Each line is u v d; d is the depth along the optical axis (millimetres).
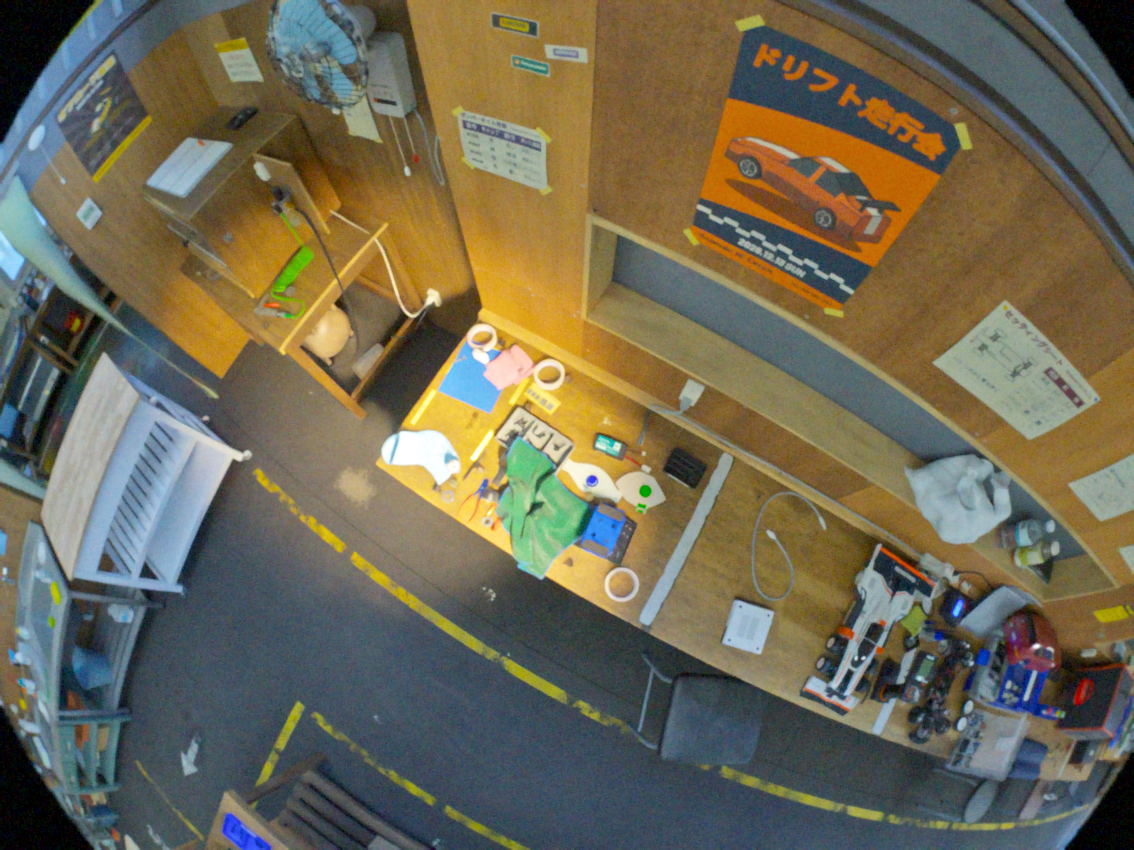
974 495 886
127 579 1371
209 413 2184
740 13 378
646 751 1714
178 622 1773
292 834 1391
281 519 2009
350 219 1632
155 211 1337
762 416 1158
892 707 1102
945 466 1000
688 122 568
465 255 1566
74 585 1402
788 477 1331
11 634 723
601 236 973
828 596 1237
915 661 1003
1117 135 151
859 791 1580
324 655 1804
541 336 1467
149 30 672
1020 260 399
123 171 1046
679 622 1216
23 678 679
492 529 1282
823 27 338
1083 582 770
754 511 1324
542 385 1417
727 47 430
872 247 564
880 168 454
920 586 1118
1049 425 543
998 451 695
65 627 994
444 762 1669
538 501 1310
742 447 1360
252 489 2052
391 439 1367
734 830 1554
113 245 1192
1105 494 504
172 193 1085
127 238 1254
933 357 651
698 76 491
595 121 648
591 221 869
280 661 1773
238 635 1793
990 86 312
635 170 703
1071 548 858
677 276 1097
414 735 1706
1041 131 299
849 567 1265
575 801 1625
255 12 752
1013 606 1050
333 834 1396
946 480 984
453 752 1689
